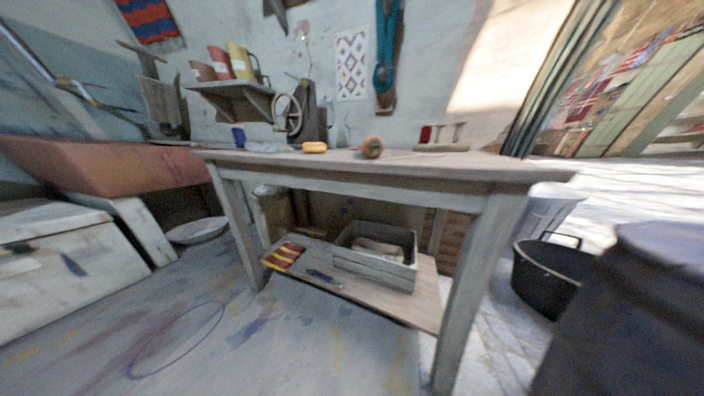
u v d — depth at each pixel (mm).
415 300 655
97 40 1211
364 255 702
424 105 727
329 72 839
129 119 1286
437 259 984
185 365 675
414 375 612
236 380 620
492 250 340
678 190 2507
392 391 579
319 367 628
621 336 366
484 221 326
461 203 337
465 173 292
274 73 966
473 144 714
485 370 642
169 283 1011
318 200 1191
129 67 1285
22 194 1088
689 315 312
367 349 670
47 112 1107
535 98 674
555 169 252
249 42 962
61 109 1130
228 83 891
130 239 1082
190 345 726
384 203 981
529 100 646
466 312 418
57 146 832
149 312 870
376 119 827
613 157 5151
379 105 777
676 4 5013
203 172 1208
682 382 328
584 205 2055
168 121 1318
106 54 1226
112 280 981
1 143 977
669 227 406
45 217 867
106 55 1226
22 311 850
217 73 936
